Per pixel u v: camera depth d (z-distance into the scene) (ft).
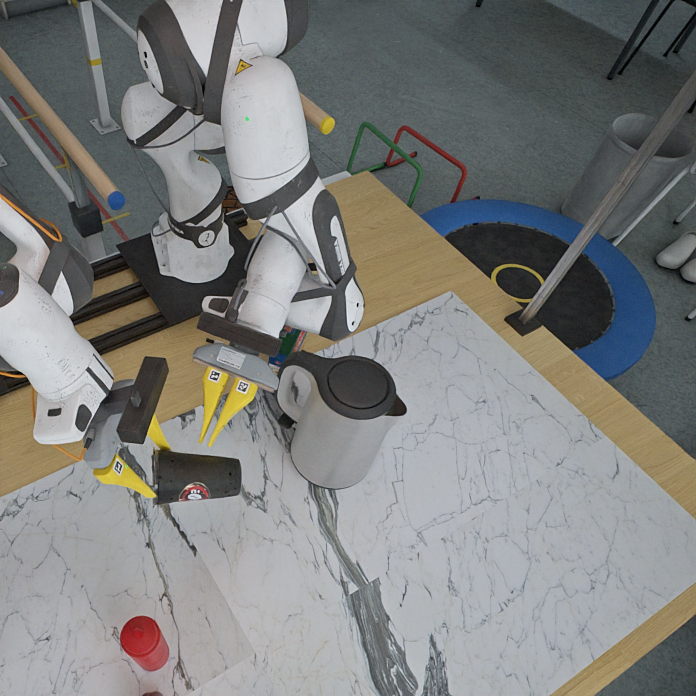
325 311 2.801
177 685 2.730
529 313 3.897
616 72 10.479
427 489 3.315
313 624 2.895
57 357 1.956
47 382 2.019
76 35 11.004
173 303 3.898
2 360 2.046
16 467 3.339
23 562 3.031
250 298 2.663
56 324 1.915
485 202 7.395
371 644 2.850
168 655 2.760
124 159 8.938
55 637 2.833
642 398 6.703
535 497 3.303
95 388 2.108
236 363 2.729
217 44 2.019
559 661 2.828
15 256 2.143
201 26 1.993
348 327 2.850
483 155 9.216
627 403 3.686
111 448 2.283
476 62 10.806
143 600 2.940
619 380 6.838
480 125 9.675
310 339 3.912
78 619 2.882
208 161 3.478
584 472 3.398
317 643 2.847
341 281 2.627
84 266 2.188
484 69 10.674
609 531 3.202
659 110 10.056
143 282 3.998
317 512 3.222
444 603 2.967
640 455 3.481
